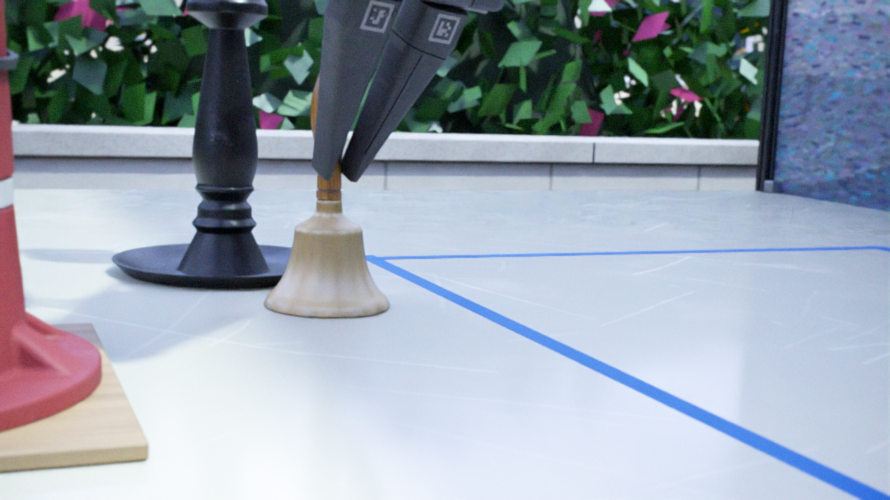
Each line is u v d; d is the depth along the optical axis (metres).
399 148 2.534
